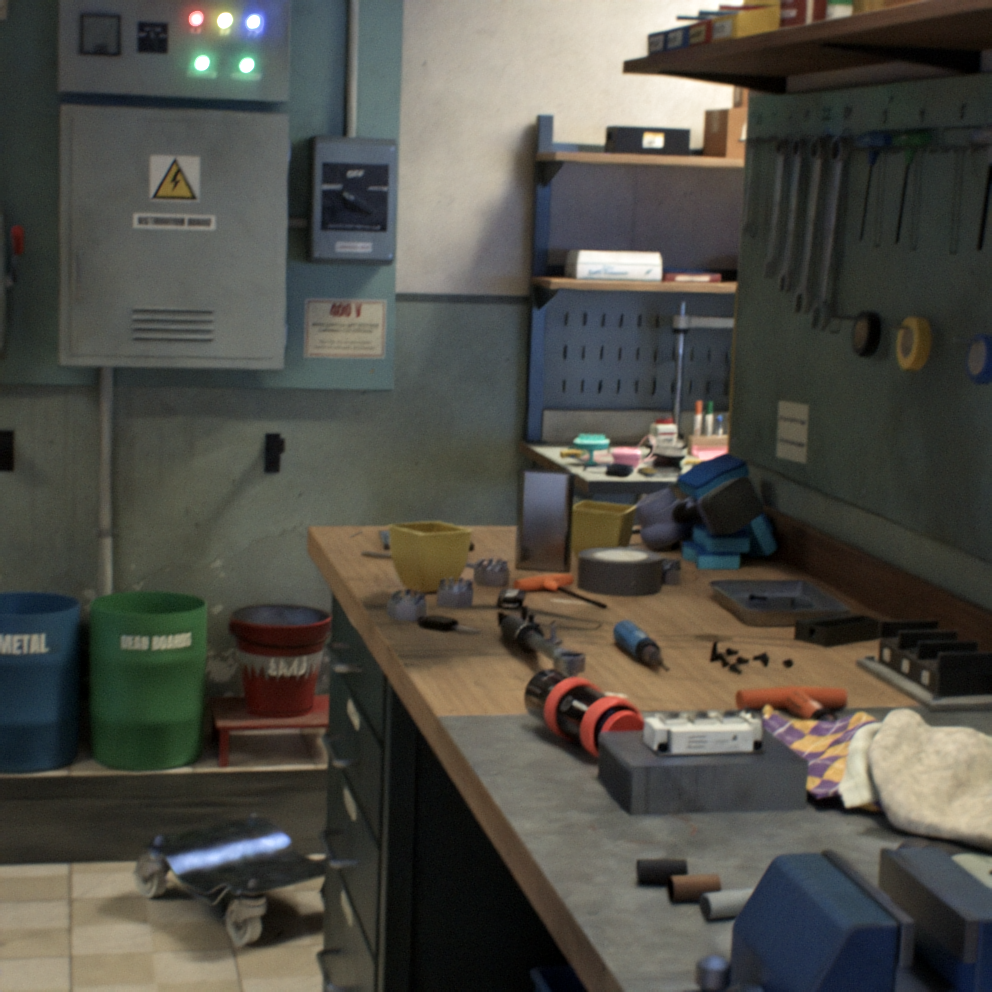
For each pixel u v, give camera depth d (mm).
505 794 1884
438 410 5325
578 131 5287
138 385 5116
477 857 2802
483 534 3295
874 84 2817
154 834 4484
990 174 2421
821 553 2981
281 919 4009
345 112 5118
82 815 4596
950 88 2574
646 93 5310
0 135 4949
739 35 2837
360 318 5208
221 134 4929
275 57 4972
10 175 4969
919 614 2639
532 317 5284
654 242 5378
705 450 5059
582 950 1552
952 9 2062
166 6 4898
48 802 4681
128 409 5153
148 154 4900
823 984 1117
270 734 5345
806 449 3070
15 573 5158
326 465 5285
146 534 5213
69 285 4911
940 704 2249
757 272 3289
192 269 4966
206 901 3898
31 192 4986
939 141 2606
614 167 5323
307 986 3680
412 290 5260
